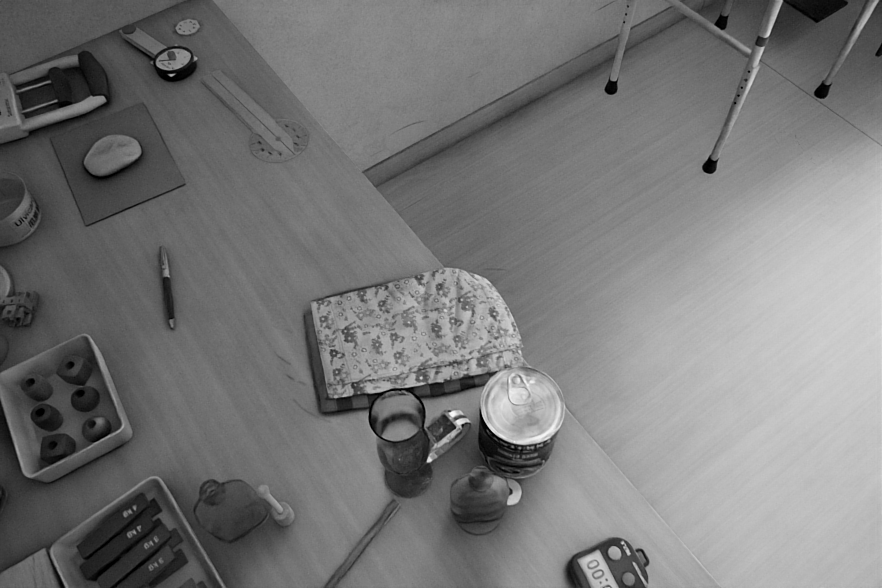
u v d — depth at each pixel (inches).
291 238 39.02
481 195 77.65
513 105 82.95
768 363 66.44
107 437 31.56
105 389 34.33
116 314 36.71
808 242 73.51
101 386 34.42
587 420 63.87
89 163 41.00
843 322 68.54
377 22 62.27
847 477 60.72
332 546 30.44
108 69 46.47
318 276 37.68
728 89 85.38
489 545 30.33
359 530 30.77
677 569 29.67
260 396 34.14
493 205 76.89
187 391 34.36
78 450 32.75
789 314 69.12
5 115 42.67
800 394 64.76
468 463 32.22
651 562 29.83
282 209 40.09
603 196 77.23
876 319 68.64
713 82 86.06
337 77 64.04
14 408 33.24
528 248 73.84
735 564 57.24
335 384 33.81
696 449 62.27
